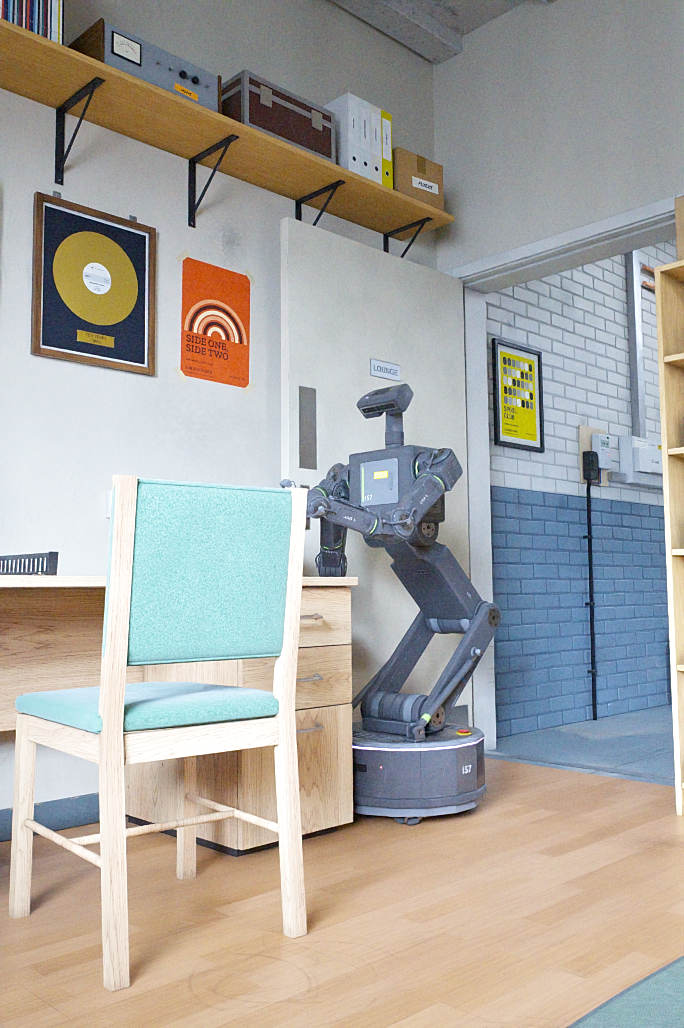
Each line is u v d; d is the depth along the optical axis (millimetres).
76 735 1807
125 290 3001
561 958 1742
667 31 3412
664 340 2963
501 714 4354
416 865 2339
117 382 2973
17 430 2725
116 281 2980
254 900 2086
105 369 2946
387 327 3667
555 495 4811
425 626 3249
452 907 2027
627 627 5232
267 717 1934
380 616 3522
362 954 1770
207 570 1808
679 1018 1483
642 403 5437
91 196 2954
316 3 3742
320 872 2289
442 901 2067
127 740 1717
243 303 3361
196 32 3300
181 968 1713
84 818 2772
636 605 5328
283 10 3610
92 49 2718
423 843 2542
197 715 1809
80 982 1655
